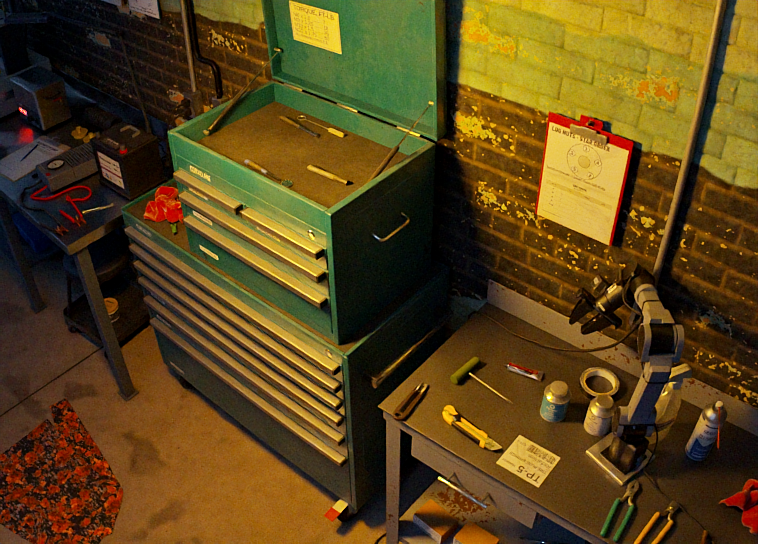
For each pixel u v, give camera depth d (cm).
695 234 165.6
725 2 133.5
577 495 164.6
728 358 173.8
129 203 254.7
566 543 219.9
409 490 266.6
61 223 254.1
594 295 195.5
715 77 144.1
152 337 334.4
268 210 191.0
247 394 249.5
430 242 219.0
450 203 216.3
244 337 231.4
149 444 283.4
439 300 227.7
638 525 156.3
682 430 178.5
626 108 162.8
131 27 290.7
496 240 210.6
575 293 199.5
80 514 253.4
